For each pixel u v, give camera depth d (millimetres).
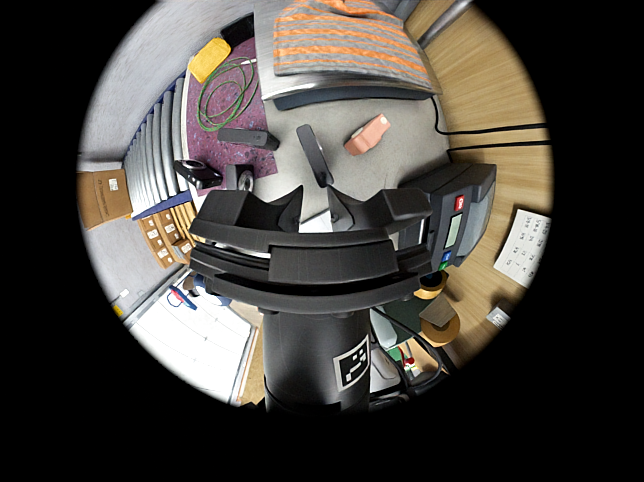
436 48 105
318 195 210
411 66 106
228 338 754
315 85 114
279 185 204
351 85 122
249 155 192
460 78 99
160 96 154
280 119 188
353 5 77
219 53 141
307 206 212
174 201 214
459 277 154
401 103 194
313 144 144
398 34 93
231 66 158
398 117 198
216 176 174
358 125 197
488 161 103
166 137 187
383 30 93
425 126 203
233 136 134
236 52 151
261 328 499
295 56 100
